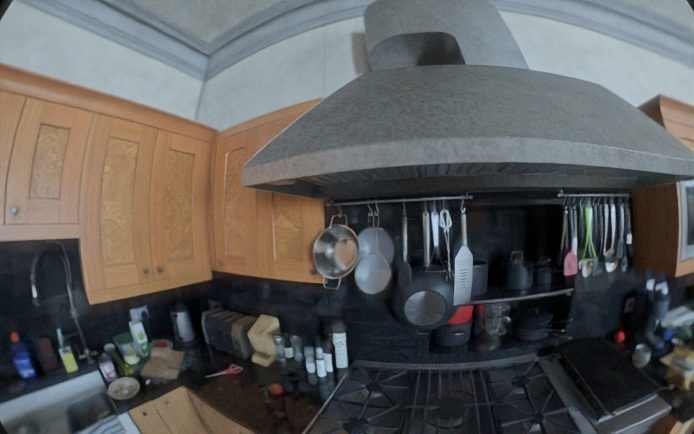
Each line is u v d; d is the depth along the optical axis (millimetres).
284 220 1184
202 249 1320
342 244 1038
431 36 702
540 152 350
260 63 1297
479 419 475
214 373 833
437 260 1273
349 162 485
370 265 956
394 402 683
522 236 1099
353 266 892
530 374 643
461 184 773
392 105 545
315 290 1120
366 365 988
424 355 943
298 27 1177
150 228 941
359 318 1048
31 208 239
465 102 478
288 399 740
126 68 748
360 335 1046
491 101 458
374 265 950
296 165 527
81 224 509
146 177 906
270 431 525
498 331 899
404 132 464
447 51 779
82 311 551
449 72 602
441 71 618
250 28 1178
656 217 343
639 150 216
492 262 1163
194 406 758
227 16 991
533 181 673
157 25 749
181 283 1124
